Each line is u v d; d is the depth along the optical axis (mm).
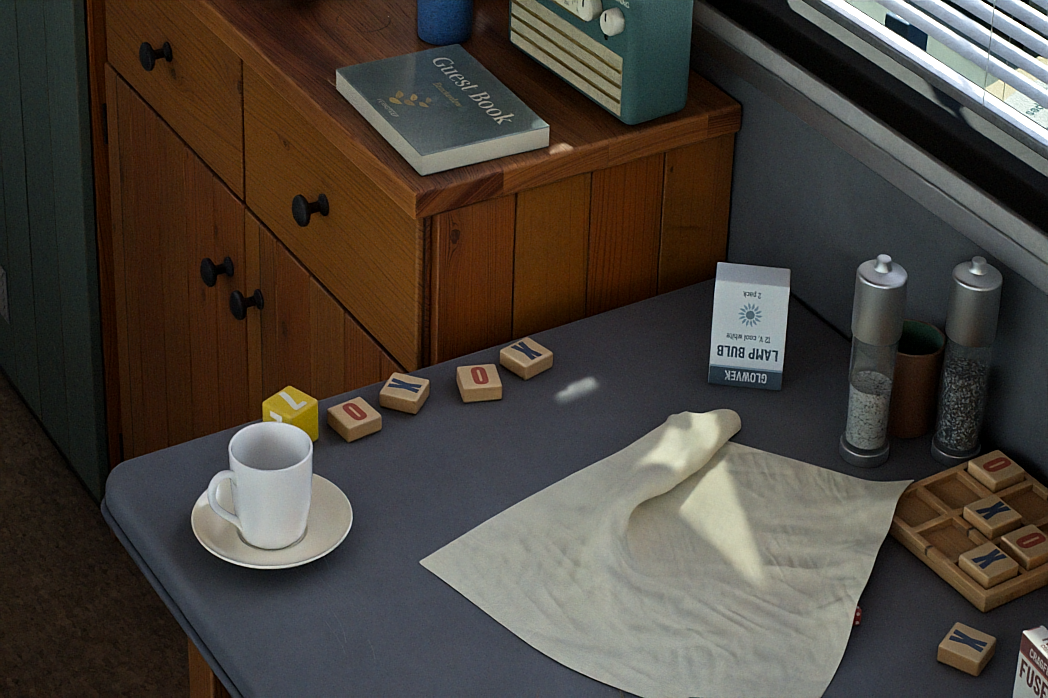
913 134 2385
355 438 2338
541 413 2393
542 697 2034
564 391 2428
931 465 2345
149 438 3313
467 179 2454
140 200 3151
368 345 2628
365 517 2237
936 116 2366
